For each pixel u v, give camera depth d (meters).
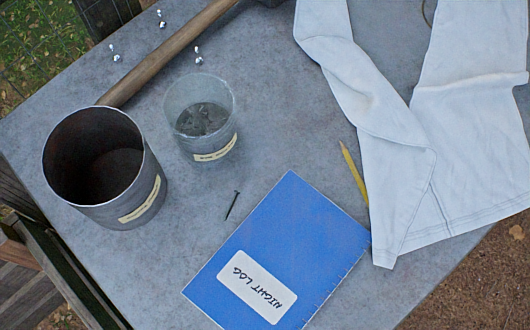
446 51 0.676
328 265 0.586
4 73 1.607
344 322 0.577
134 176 0.619
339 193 0.620
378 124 0.620
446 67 0.669
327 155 0.633
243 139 0.638
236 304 0.573
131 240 0.600
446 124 0.645
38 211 0.953
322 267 0.586
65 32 1.652
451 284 1.439
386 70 0.668
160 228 0.605
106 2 0.734
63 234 0.601
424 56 0.676
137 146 0.615
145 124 0.642
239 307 0.572
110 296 0.581
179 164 0.627
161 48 0.638
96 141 0.586
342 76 0.634
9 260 0.818
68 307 1.404
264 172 0.626
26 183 0.618
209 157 0.582
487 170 0.629
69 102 0.649
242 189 0.620
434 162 0.623
